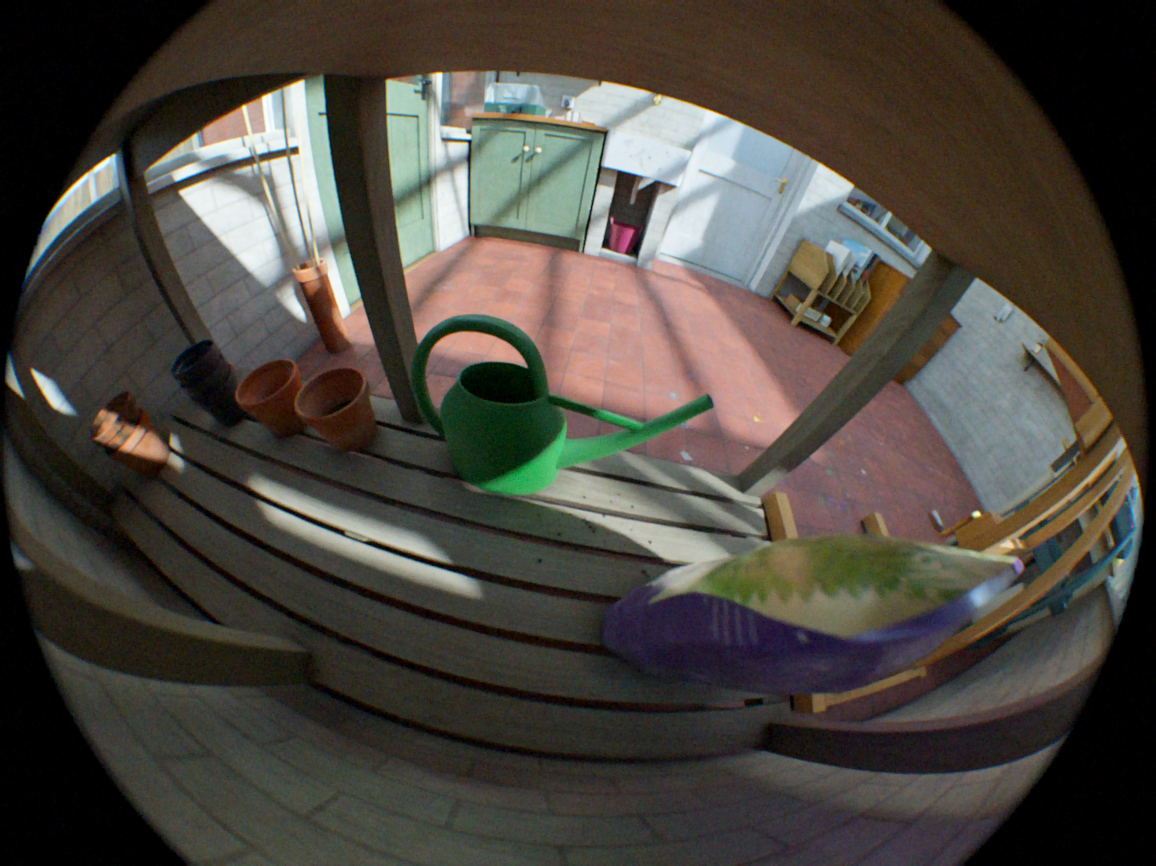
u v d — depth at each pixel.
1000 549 0.238
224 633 0.159
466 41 0.098
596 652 0.525
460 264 1.569
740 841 0.138
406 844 0.107
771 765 0.324
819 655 0.087
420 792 0.194
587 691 0.320
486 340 1.101
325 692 0.363
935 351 1.696
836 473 1.004
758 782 0.269
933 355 1.731
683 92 0.148
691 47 0.078
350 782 0.161
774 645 0.092
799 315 1.966
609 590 0.413
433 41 0.092
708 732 0.294
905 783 0.120
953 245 0.129
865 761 0.145
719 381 1.222
